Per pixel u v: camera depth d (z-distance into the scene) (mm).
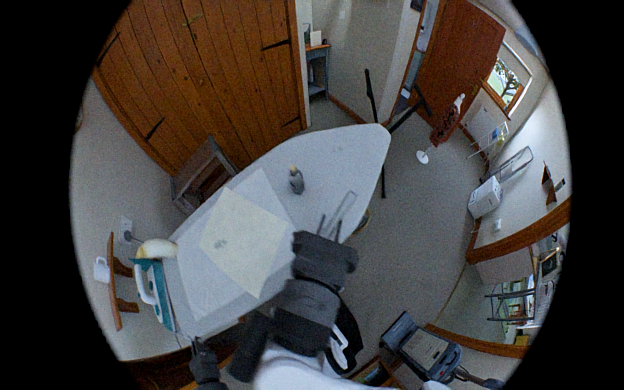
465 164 1540
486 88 1008
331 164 463
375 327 872
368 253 1150
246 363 85
